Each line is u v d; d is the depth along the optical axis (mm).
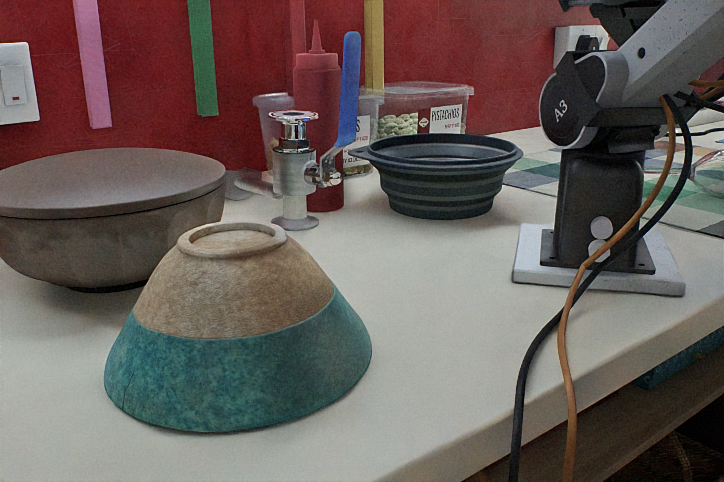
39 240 451
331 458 320
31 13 705
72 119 759
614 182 494
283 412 346
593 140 511
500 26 1147
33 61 719
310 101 689
